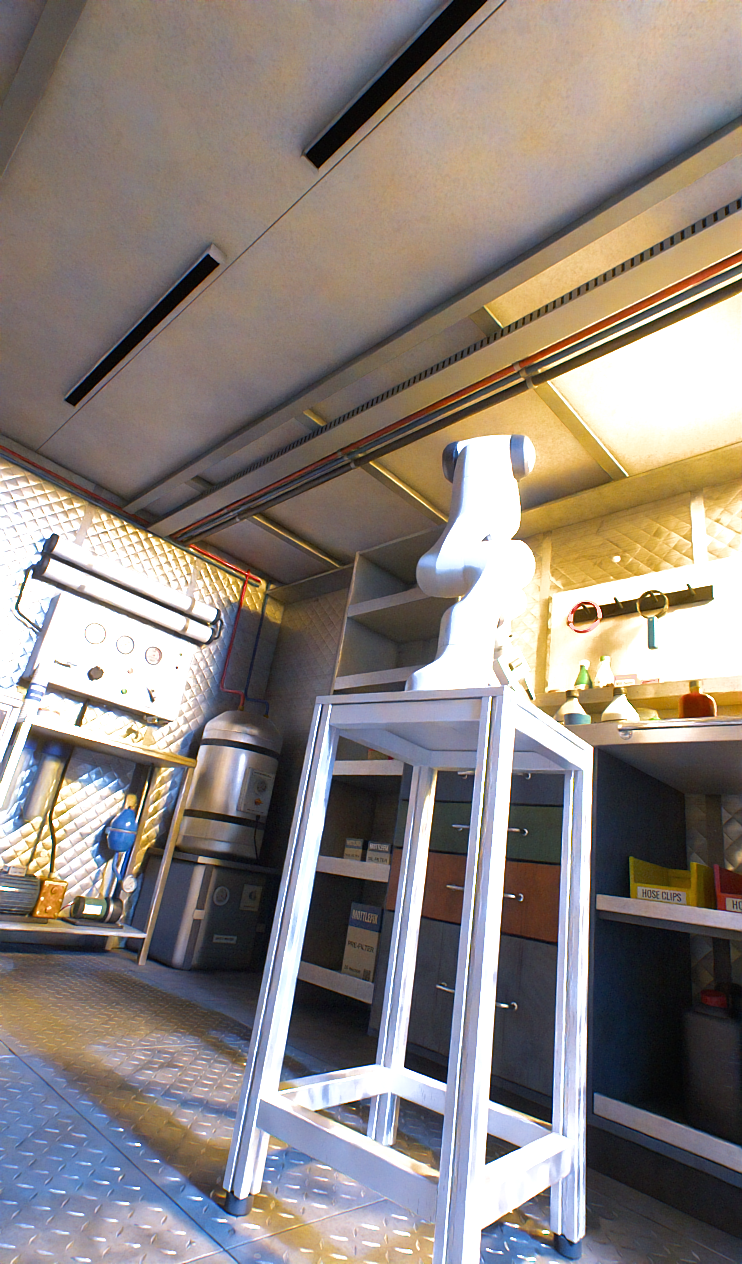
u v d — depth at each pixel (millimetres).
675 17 1222
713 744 1385
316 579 3496
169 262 1896
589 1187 1179
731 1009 1363
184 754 3256
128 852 2937
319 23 1310
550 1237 979
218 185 1655
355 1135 856
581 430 2213
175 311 2067
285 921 1035
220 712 3451
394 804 2704
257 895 2888
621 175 1487
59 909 2471
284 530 3278
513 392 2041
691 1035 1346
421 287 1847
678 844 1821
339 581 3474
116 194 1721
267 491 2835
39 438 2865
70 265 1960
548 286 1781
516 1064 1382
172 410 2541
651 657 2156
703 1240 1060
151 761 2922
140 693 3018
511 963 1476
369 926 2206
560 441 2365
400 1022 1218
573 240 1569
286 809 3170
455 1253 716
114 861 2808
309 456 2501
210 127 1526
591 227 1532
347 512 3056
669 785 1848
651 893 1415
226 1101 1290
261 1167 924
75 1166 953
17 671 2755
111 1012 1799
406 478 2730
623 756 1606
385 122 1458
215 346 2185
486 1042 806
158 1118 1159
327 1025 2071
